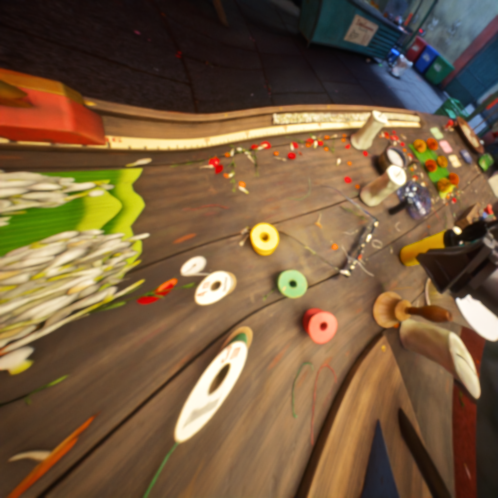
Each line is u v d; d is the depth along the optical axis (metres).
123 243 0.214
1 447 0.181
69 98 0.255
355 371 0.248
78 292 0.196
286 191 0.378
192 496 0.191
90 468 0.183
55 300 0.189
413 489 0.240
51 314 0.190
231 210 0.300
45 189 0.219
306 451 0.218
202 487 0.193
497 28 3.506
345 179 0.462
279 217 0.344
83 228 0.218
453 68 4.089
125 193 0.243
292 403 0.220
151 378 0.195
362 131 0.506
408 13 4.823
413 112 0.811
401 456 0.242
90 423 0.186
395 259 0.416
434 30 4.377
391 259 0.411
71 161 0.250
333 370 0.247
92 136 0.247
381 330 0.307
